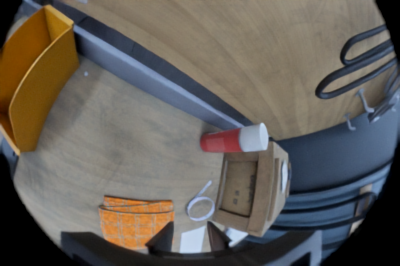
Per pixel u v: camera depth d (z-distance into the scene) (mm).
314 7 62
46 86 75
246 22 124
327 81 76
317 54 118
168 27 149
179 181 267
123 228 107
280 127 413
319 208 211
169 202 216
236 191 302
